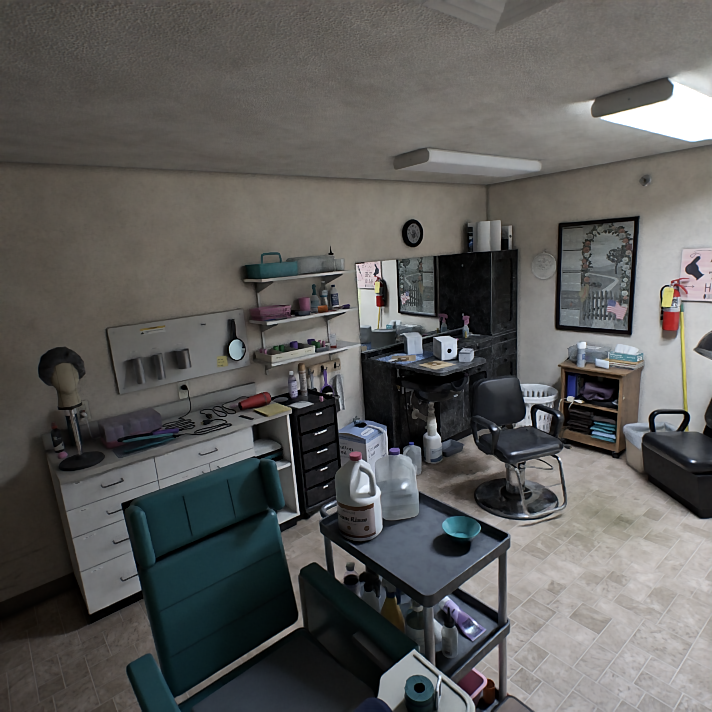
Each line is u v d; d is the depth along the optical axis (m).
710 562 2.640
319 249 3.598
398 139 2.476
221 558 1.576
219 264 3.117
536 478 3.697
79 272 2.617
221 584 1.569
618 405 3.809
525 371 4.847
